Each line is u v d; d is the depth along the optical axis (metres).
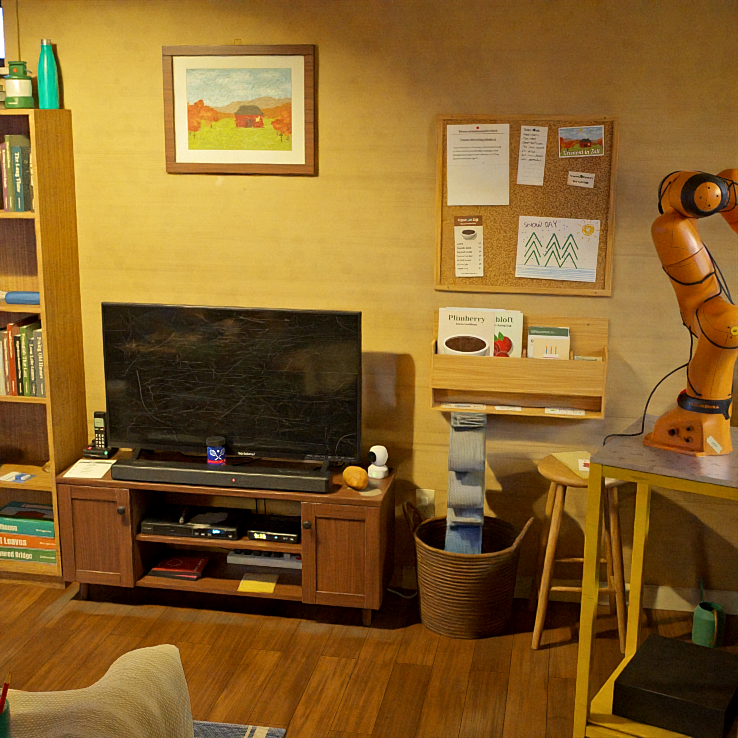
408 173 3.841
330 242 3.948
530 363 3.810
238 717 3.281
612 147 3.680
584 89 3.669
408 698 3.396
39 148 3.785
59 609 3.984
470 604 3.740
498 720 3.273
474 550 3.798
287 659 3.635
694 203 2.547
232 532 3.892
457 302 3.911
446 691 3.438
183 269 4.074
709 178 2.544
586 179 3.724
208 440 3.919
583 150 3.701
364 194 3.886
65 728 2.100
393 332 3.979
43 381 3.977
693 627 3.757
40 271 3.857
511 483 4.024
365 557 3.764
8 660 3.607
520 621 3.917
